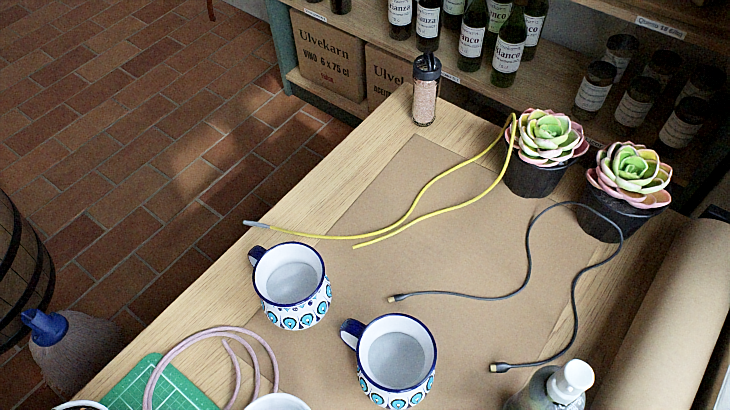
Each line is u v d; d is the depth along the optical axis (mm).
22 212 1861
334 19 1657
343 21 1650
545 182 735
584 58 1507
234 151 2004
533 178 729
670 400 512
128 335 1573
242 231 1784
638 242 728
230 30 2462
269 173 1935
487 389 615
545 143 681
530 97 1419
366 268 716
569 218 755
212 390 625
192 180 1925
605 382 556
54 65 2349
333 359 643
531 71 1481
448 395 613
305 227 761
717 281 585
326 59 1887
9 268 1412
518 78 1465
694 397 535
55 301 1649
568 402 468
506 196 782
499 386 617
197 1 2614
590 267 703
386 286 700
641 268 704
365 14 1668
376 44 1602
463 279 702
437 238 742
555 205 735
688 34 1004
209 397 621
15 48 2431
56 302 1646
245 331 663
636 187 641
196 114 2132
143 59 2354
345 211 775
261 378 632
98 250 1756
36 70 2335
